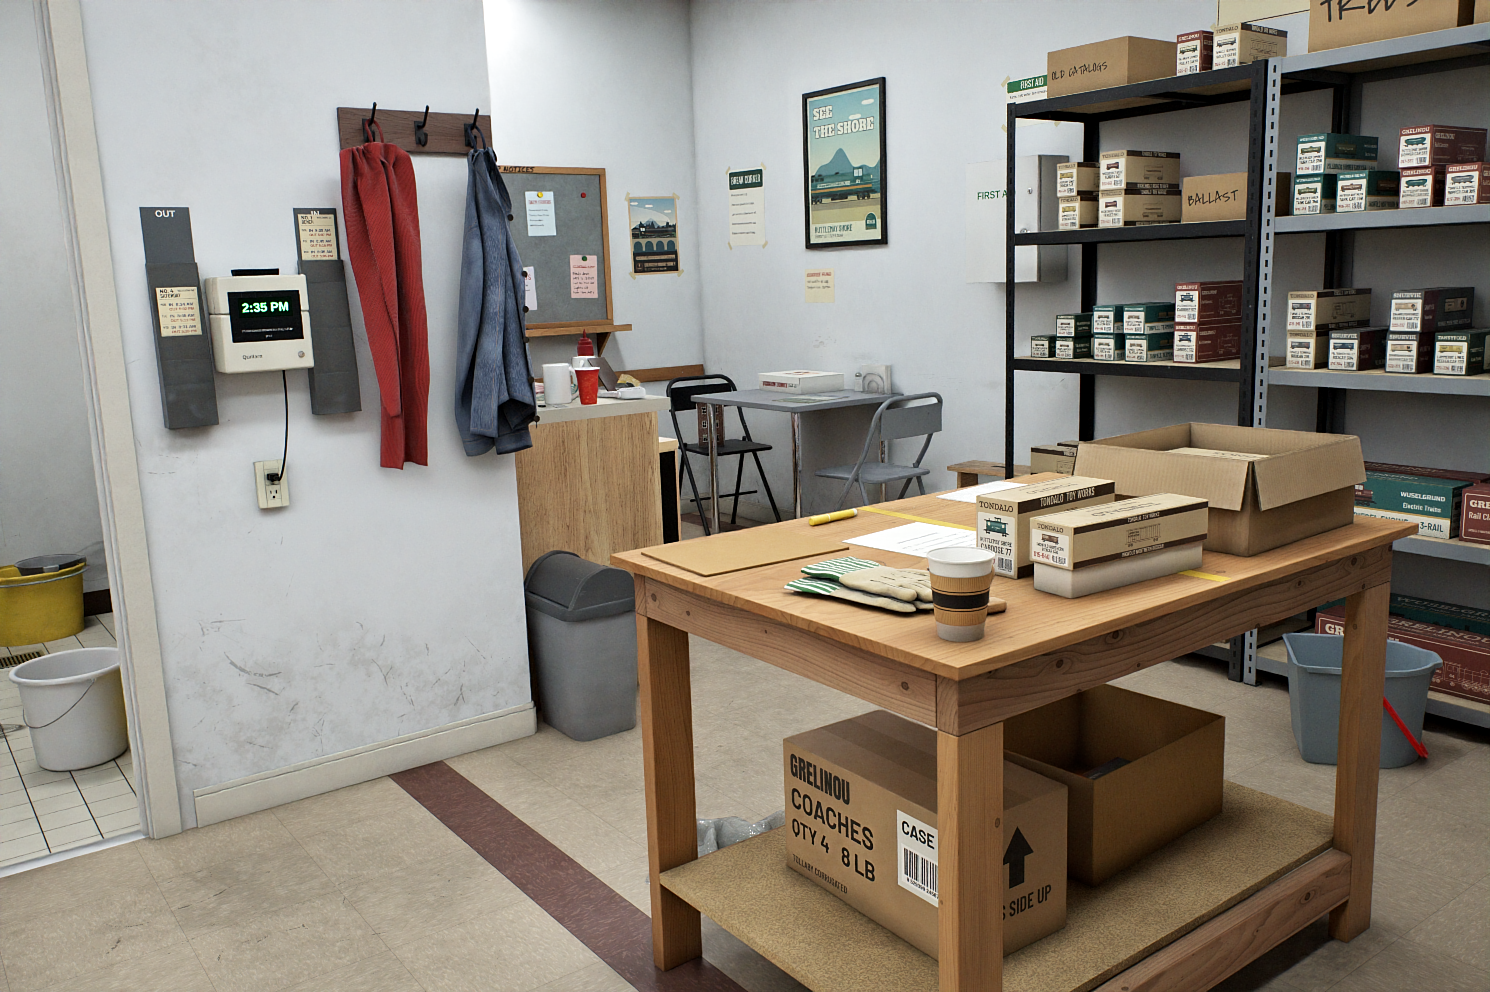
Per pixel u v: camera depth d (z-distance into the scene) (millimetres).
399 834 2868
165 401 2753
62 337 4745
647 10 6122
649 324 6351
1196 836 2302
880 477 4883
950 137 4947
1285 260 3878
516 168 5775
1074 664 1676
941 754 1574
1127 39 3801
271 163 2869
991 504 1910
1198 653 3801
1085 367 4004
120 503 2749
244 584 2948
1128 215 3884
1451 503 3175
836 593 1804
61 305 4730
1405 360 3228
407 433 3127
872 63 5251
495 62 5672
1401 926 2337
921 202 5125
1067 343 4115
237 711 2974
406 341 3067
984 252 4651
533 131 5828
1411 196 3167
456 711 3328
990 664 1522
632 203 6201
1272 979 2179
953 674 1494
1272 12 3806
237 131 2816
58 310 4726
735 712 3589
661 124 6250
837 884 2113
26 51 4563
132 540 2773
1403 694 3007
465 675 3331
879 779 2006
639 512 3790
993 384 4935
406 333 3060
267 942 2415
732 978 2236
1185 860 2211
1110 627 1665
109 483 2743
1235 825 2341
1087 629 1635
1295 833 2301
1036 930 1958
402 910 2520
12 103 4556
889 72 5176
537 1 5762
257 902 2574
